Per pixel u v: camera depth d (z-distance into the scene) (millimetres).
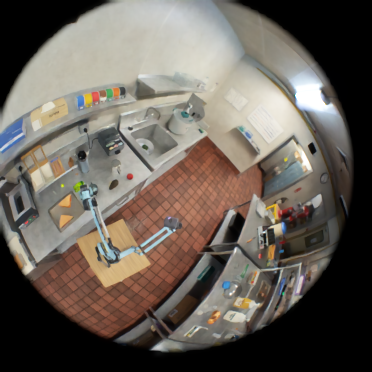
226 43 1167
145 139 1811
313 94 583
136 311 988
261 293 969
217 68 1800
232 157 3487
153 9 346
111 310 847
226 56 1542
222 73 2103
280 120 2106
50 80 388
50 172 799
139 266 865
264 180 4507
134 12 317
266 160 4319
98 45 449
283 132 2184
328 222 1547
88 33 301
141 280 1359
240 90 2389
